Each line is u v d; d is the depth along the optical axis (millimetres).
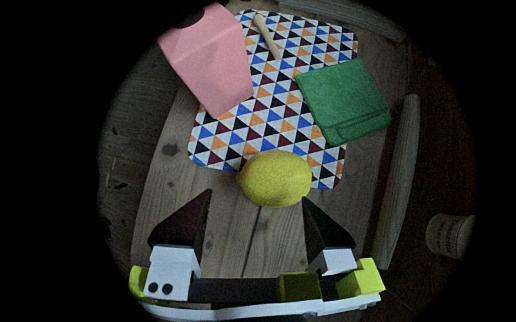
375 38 297
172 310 73
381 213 250
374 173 270
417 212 271
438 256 267
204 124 252
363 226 261
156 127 1107
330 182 259
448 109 297
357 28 296
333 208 260
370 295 104
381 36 300
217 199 248
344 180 265
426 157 281
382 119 275
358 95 268
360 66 273
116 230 1020
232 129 255
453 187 281
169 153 249
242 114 258
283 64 271
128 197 1050
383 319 250
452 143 290
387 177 272
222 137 253
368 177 269
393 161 255
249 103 261
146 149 1089
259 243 247
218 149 251
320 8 275
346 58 282
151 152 1090
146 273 86
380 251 234
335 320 245
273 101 264
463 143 293
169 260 84
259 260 245
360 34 295
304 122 264
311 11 287
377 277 107
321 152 262
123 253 1009
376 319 249
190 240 92
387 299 254
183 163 249
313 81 263
